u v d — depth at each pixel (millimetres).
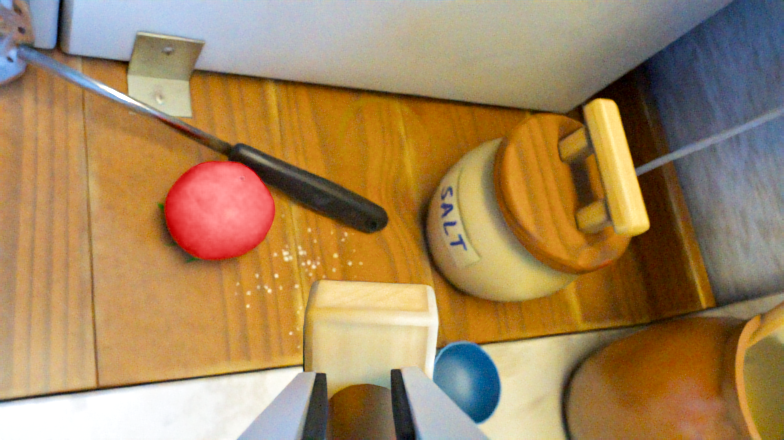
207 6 379
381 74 488
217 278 419
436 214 471
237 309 419
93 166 402
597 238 430
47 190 385
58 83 407
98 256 387
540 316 543
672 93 606
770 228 529
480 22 443
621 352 477
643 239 610
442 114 559
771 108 527
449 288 506
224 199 368
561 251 410
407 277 490
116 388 373
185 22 390
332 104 506
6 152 380
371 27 427
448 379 477
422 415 90
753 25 539
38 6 357
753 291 542
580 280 579
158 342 389
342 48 445
